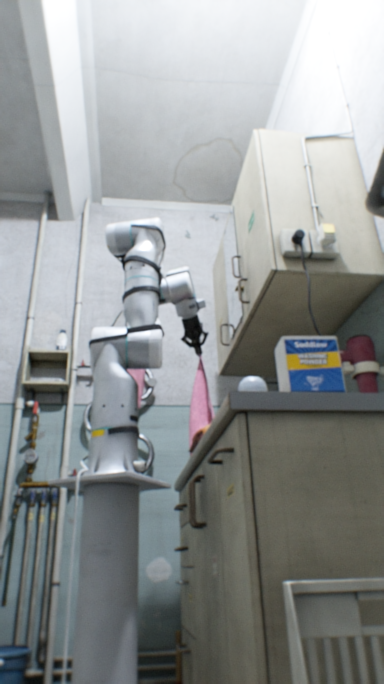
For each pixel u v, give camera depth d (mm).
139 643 2230
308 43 2254
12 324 2864
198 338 2000
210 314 3050
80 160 2908
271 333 1849
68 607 957
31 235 3158
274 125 2762
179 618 2293
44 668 2147
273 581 844
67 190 2982
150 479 1148
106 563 1051
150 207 3367
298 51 2371
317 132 2111
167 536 2446
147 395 2671
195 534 1501
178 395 2787
